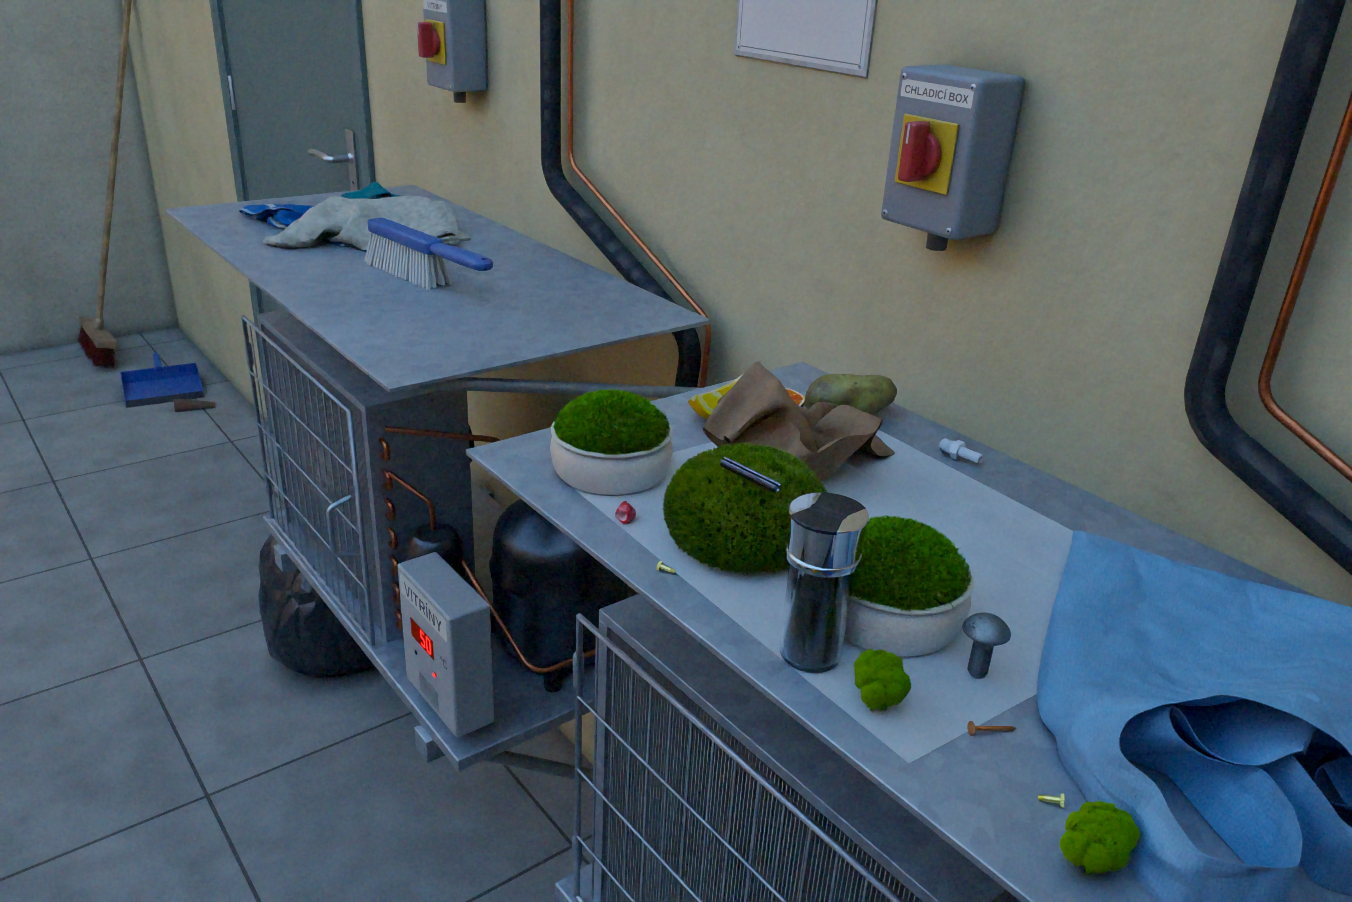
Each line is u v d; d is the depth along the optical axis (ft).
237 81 9.274
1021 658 2.370
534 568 4.891
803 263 4.152
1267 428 2.870
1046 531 2.902
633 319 4.337
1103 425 3.268
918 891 2.496
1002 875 1.809
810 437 3.046
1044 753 2.092
